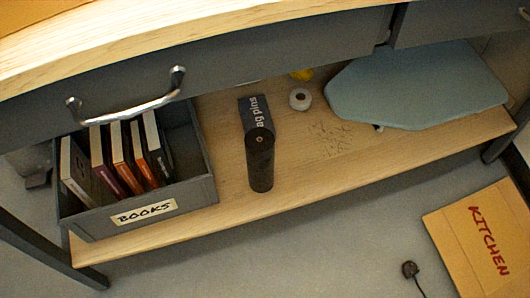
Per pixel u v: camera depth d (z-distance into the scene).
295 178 0.909
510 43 1.033
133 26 0.299
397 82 0.956
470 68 0.998
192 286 0.999
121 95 0.401
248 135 0.747
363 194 1.157
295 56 0.445
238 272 1.025
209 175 0.743
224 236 1.083
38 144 1.070
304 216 1.118
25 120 0.372
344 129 0.988
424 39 0.493
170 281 1.005
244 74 0.443
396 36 0.475
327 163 0.932
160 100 0.375
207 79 0.429
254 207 0.868
